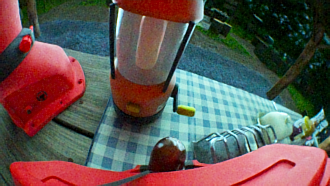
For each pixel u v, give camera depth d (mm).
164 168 89
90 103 187
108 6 2804
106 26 1902
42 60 112
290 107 2073
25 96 90
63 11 2195
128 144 163
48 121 133
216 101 273
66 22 1758
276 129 196
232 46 3030
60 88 155
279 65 3215
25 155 73
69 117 156
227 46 2842
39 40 1204
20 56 70
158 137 183
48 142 114
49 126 131
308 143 275
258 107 310
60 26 1614
